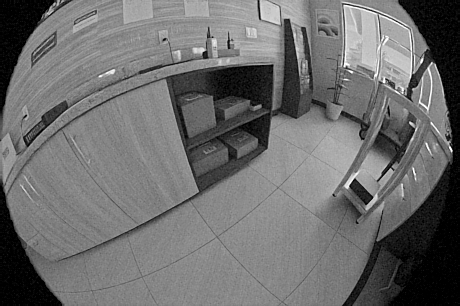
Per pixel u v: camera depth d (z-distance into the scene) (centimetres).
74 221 38.6
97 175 45.1
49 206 24.6
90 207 45.8
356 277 31.9
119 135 46.7
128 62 68.0
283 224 80.1
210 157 102.1
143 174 61.9
